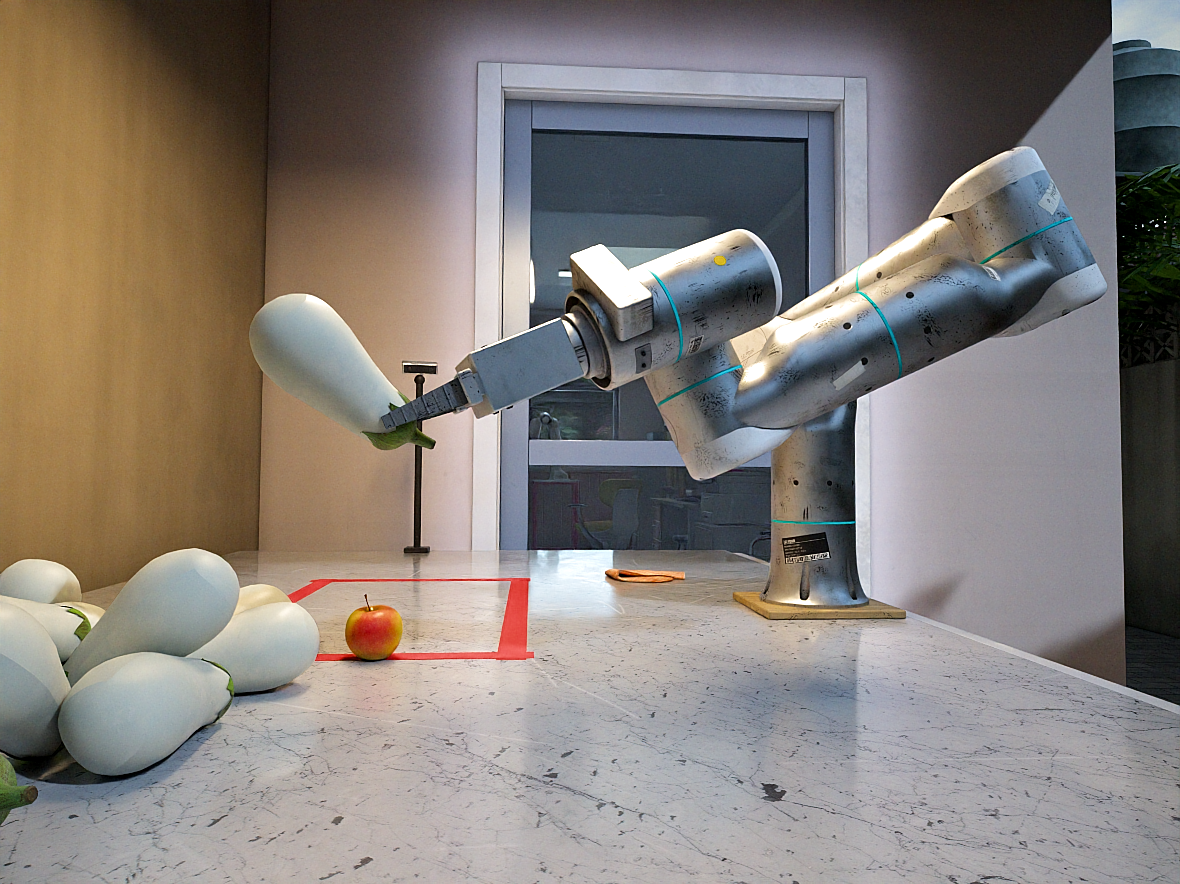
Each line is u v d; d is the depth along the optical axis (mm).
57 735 552
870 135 2596
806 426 1208
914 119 2609
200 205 1968
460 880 404
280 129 2465
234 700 722
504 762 570
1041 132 2637
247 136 2284
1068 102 2648
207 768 555
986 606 2558
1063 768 565
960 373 2584
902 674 833
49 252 1358
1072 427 2603
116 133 1571
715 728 650
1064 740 626
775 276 775
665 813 486
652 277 750
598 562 1893
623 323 708
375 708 700
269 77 2467
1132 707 718
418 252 2479
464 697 736
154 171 1729
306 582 1512
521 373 702
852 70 2601
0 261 1233
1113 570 2593
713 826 468
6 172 1245
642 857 429
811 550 1195
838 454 1203
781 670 847
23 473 1294
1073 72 2654
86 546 1479
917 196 2599
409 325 2468
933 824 473
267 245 2448
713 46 2572
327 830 460
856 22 2608
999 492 2577
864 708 709
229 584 632
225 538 2148
